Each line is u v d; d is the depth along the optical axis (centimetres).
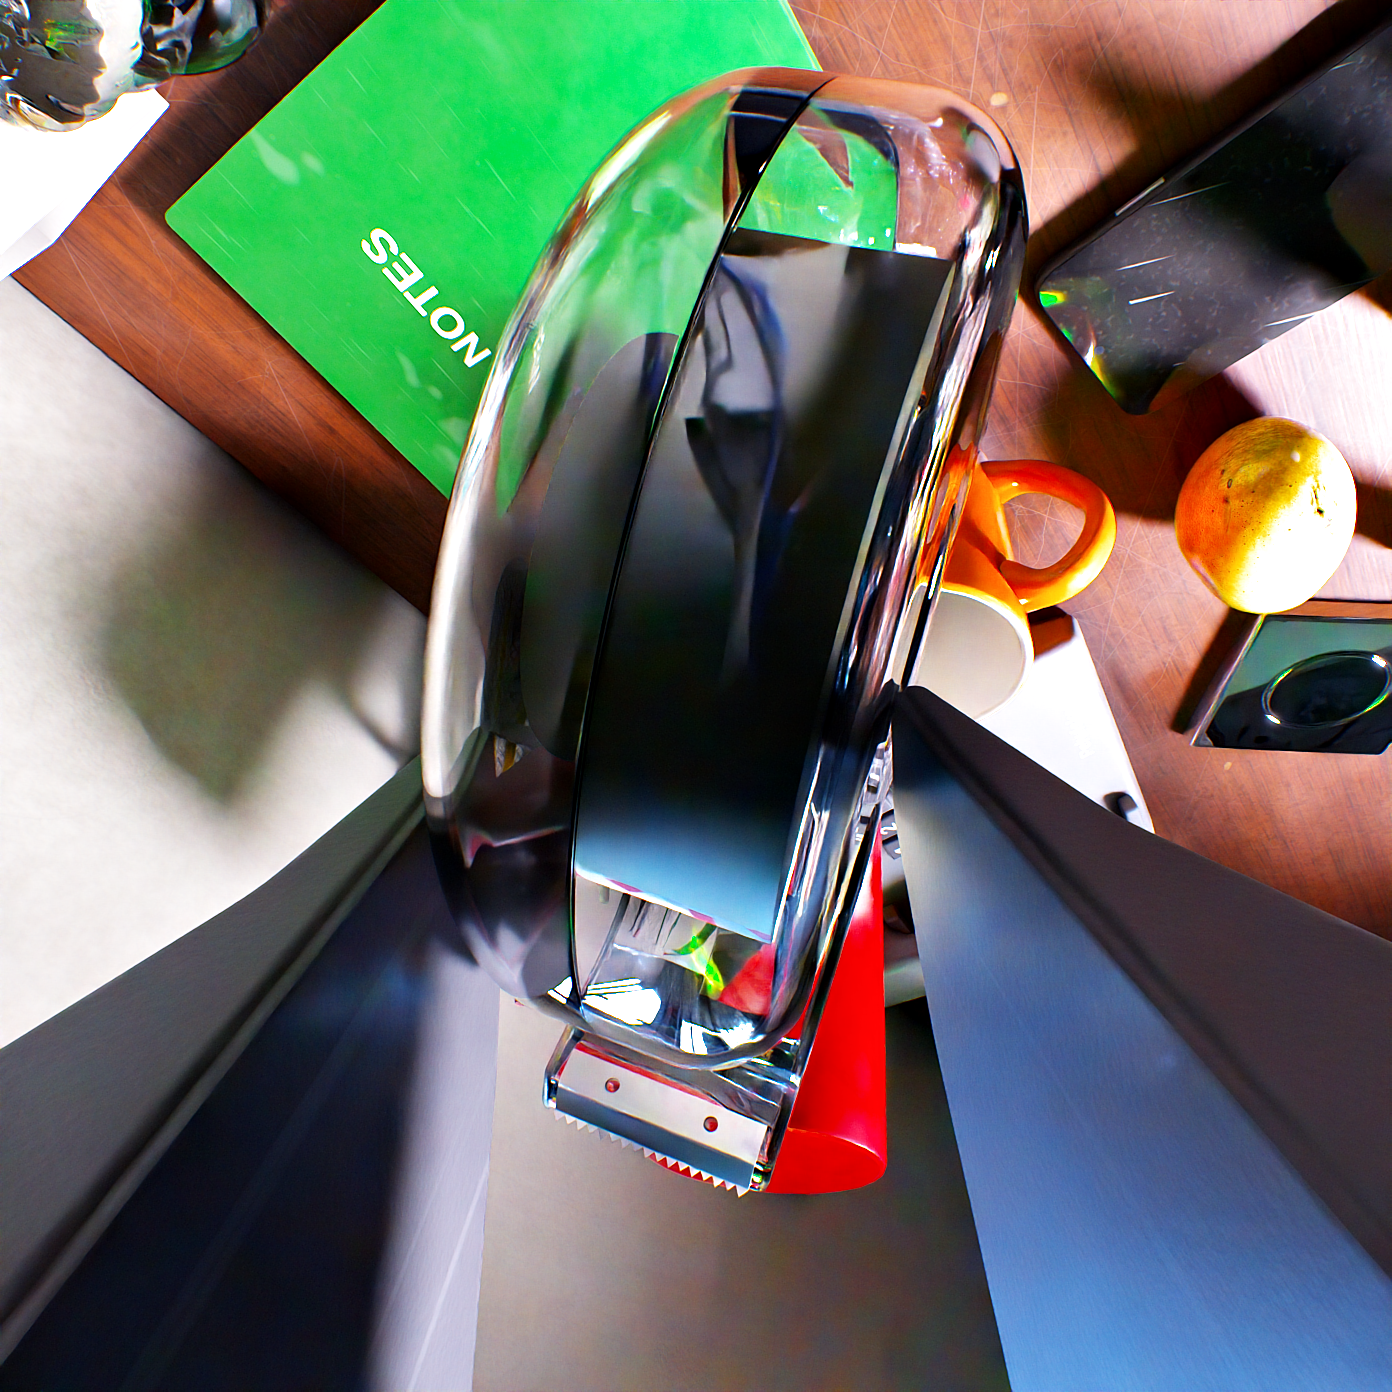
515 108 28.4
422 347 34.8
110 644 34.6
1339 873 57.7
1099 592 42.4
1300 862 57.2
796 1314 54.5
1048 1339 5.3
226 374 37.9
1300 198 28.4
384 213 31.2
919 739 6.9
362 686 43.8
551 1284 41.3
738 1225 52.9
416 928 5.9
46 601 33.2
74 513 35.1
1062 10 26.2
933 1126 76.9
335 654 43.1
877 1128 28.7
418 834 6.0
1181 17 26.0
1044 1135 5.1
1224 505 32.9
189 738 36.0
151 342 37.0
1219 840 56.2
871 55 27.5
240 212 31.5
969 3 26.3
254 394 38.5
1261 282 30.5
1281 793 52.2
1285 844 55.9
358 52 27.6
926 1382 63.4
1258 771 50.9
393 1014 5.4
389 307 33.7
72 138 27.9
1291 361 33.3
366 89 28.3
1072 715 45.3
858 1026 29.9
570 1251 42.7
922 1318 65.7
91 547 35.2
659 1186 48.8
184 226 32.1
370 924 5.2
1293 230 29.1
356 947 5.0
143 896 32.7
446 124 28.9
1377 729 46.1
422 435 37.9
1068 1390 5.0
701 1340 47.6
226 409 39.1
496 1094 42.3
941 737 6.7
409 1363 5.3
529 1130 43.2
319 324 34.5
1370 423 34.8
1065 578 30.9
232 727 37.6
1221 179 28.3
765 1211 55.3
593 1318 42.5
